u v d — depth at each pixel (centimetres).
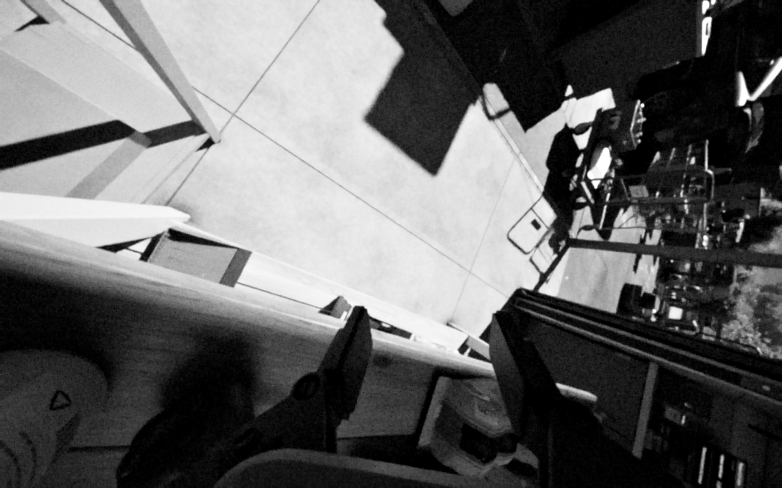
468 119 153.1
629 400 142.4
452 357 39.3
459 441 32.9
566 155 247.2
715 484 128.6
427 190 137.5
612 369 154.7
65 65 52.5
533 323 204.2
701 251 185.8
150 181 62.6
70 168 48.1
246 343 21.4
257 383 22.2
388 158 120.3
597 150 215.6
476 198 164.6
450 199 149.4
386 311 104.2
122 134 51.8
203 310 19.4
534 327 202.1
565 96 230.7
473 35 150.1
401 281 131.8
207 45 76.7
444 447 33.9
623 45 174.7
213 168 80.2
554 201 239.4
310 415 6.8
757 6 484.9
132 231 47.7
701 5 142.1
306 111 95.8
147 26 31.8
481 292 177.4
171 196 74.9
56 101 46.5
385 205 121.5
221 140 80.8
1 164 43.6
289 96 91.8
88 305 15.8
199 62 76.0
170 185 74.4
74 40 53.0
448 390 36.2
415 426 35.1
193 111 54.5
